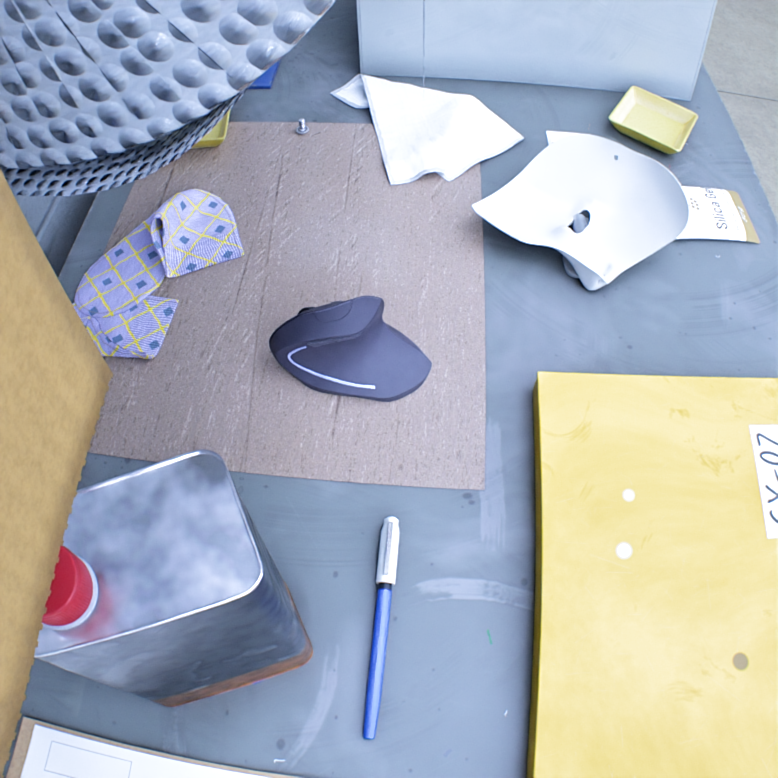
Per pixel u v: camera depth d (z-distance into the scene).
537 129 0.692
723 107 0.717
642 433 0.444
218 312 0.563
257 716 0.364
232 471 0.474
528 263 0.578
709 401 0.454
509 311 0.547
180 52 0.833
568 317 0.540
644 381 0.470
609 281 0.544
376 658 0.377
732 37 2.331
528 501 0.446
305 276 0.581
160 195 0.658
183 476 0.269
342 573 0.423
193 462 0.272
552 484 0.427
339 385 0.500
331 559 0.430
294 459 0.477
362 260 0.589
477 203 0.579
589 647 0.356
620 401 0.461
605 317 0.537
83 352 0.115
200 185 0.663
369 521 0.445
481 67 0.739
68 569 0.225
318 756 0.346
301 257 0.595
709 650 0.342
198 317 0.560
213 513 0.258
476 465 0.465
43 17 0.599
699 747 0.308
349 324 0.469
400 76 0.763
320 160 0.674
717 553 0.382
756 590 0.361
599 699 0.334
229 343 0.542
